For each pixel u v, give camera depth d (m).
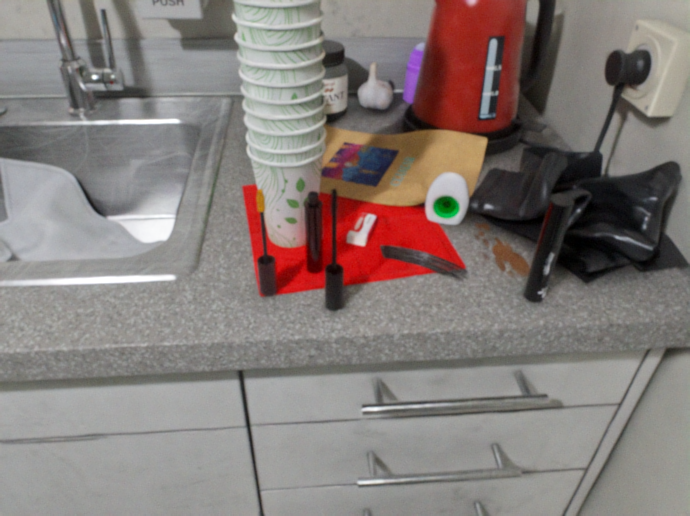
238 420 0.625
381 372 0.594
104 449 0.638
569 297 0.545
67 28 0.806
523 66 0.969
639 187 0.585
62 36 0.807
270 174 0.537
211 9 0.878
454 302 0.536
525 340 0.522
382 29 0.918
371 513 0.780
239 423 0.629
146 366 0.501
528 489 0.774
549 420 0.675
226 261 0.582
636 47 0.624
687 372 0.606
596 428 0.694
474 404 0.573
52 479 0.666
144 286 0.548
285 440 0.656
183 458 0.661
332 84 0.835
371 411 0.565
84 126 0.853
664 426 0.649
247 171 0.739
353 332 0.502
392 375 0.599
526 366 0.608
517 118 0.843
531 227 0.613
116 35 0.890
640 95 0.618
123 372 0.504
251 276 0.563
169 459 0.660
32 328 0.499
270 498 0.733
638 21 0.623
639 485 0.703
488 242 0.617
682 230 0.606
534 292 0.530
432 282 0.560
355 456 0.689
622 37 0.705
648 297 0.547
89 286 0.546
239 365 0.511
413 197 0.687
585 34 0.795
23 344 0.483
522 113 0.912
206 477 0.690
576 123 0.831
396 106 0.926
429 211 0.639
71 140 0.863
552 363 0.609
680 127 0.603
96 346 0.483
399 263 0.583
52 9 0.784
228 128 0.846
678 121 0.606
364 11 0.899
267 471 0.693
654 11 0.640
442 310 0.527
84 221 0.882
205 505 0.730
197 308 0.524
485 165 0.764
